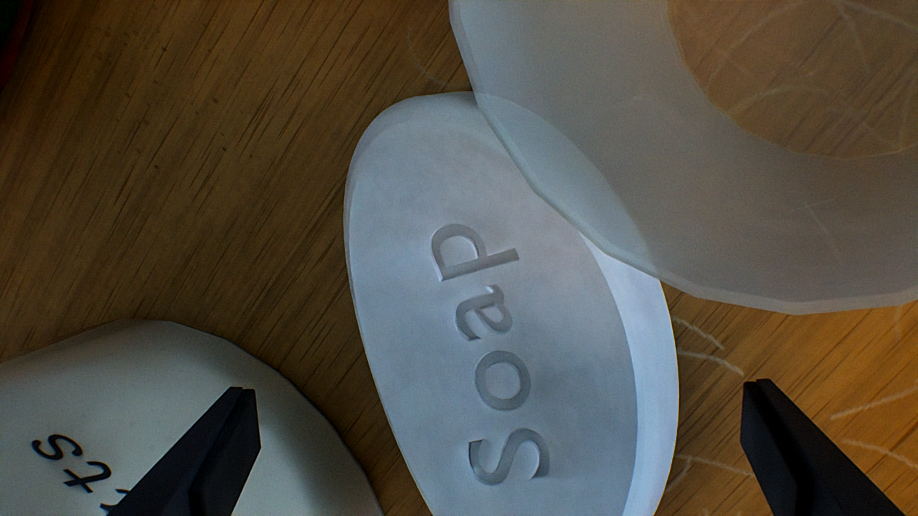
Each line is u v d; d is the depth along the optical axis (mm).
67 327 262
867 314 183
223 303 240
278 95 223
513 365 185
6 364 213
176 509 129
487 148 172
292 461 214
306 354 233
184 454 139
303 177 224
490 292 182
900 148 175
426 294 187
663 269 196
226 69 227
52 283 261
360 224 186
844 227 181
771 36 180
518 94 201
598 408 178
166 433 197
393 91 211
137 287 250
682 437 202
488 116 173
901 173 175
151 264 246
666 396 183
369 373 228
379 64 211
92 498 175
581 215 173
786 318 189
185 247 241
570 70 196
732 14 182
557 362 180
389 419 197
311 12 215
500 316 183
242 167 230
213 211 236
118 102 241
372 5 209
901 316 180
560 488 181
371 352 195
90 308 257
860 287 182
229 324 241
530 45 198
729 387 196
